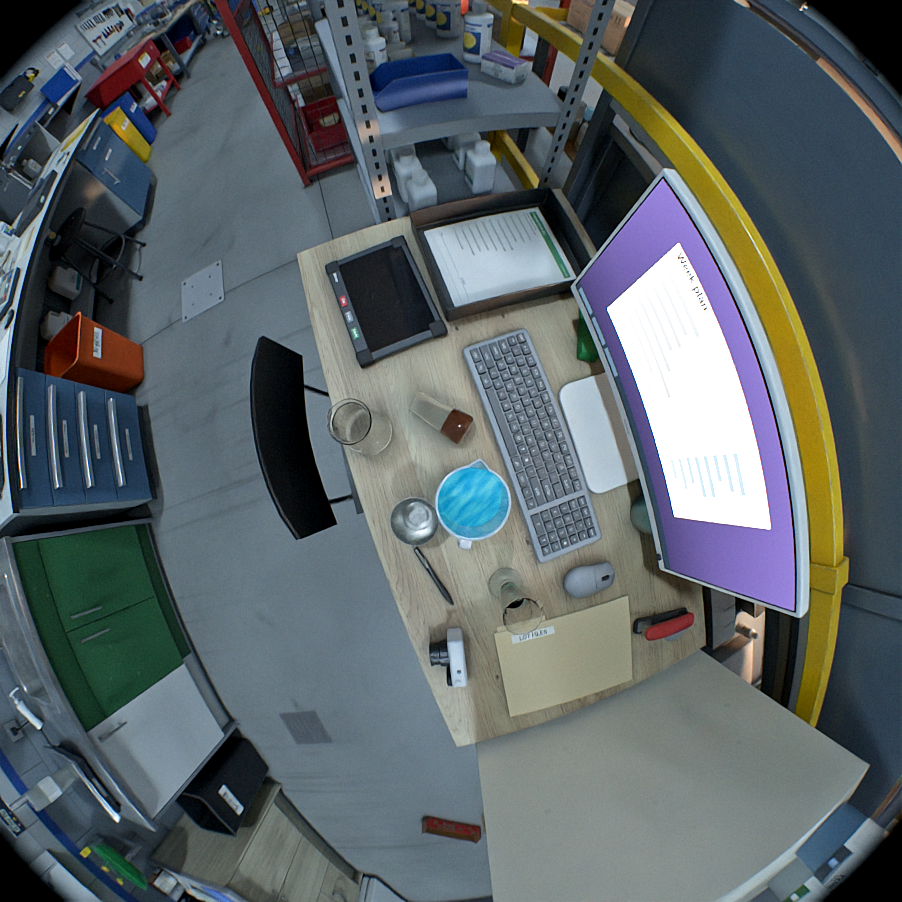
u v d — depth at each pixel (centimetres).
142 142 136.7
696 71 24.2
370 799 135.4
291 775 136.1
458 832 126.4
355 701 138.1
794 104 13.0
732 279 25.4
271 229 146.3
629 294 42.8
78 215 85.4
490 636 66.3
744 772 28.3
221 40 162.4
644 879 18.6
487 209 68.4
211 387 143.5
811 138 14.9
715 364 32.3
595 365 68.0
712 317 30.1
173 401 143.5
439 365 68.2
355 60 29.0
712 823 22.5
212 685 138.3
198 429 142.9
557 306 68.5
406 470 67.6
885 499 24.5
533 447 65.3
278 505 60.0
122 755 61.6
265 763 135.7
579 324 67.6
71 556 83.5
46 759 39.2
